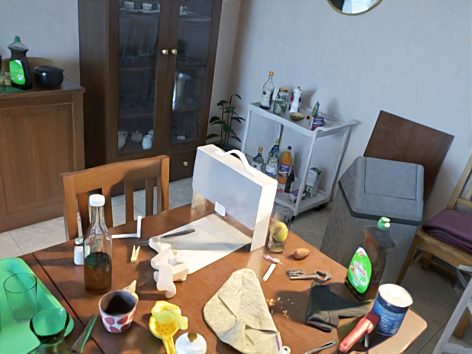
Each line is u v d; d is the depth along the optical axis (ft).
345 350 3.266
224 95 12.709
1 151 7.477
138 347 3.292
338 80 9.896
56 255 4.119
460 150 8.254
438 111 8.393
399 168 6.865
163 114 9.757
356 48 9.379
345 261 7.160
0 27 7.968
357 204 6.684
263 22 11.159
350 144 10.050
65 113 7.951
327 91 10.186
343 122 9.816
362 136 9.765
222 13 11.330
